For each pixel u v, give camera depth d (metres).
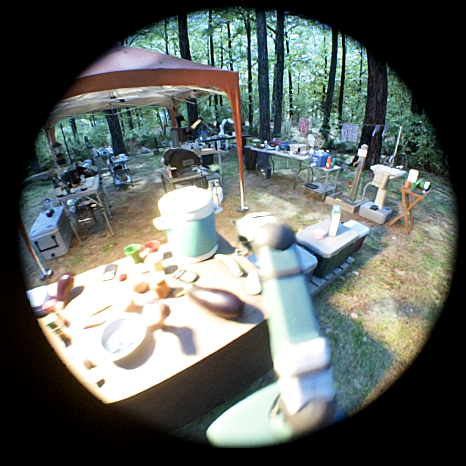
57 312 0.663
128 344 0.649
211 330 0.706
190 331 0.704
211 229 1.002
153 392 0.583
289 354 0.312
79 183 2.559
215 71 2.218
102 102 3.814
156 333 0.695
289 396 0.300
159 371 0.576
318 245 1.770
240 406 0.408
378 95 4.600
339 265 2.010
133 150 10.841
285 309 0.347
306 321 0.341
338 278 2.014
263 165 5.720
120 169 4.646
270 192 4.216
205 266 1.011
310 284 1.823
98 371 0.536
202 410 0.894
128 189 4.775
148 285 0.905
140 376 0.558
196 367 0.654
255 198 3.956
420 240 2.502
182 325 0.725
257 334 0.802
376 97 4.654
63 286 0.781
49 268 2.170
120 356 0.561
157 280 0.794
